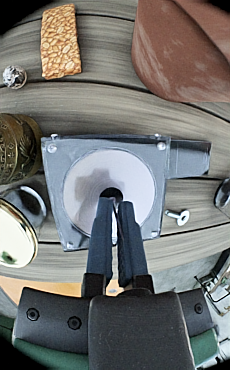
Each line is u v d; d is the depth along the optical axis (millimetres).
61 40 85
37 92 111
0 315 1221
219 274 1991
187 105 162
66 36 85
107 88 131
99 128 144
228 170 222
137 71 124
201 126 177
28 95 109
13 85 85
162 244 232
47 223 163
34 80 107
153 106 151
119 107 142
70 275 202
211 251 300
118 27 104
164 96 136
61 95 120
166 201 202
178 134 172
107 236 69
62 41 86
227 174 224
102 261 56
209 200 231
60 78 115
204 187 216
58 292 280
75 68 104
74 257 191
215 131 187
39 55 94
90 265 53
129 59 125
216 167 210
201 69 57
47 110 122
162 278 1719
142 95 143
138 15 53
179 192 204
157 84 114
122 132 153
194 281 2112
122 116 146
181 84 88
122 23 102
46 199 153
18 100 106
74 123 135
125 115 147
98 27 99
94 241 64
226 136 196
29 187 142
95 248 61
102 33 104
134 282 51
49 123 127
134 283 51
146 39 67
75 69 106
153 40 61
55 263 186
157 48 66
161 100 151
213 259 2012
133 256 62
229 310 1467
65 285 276
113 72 126
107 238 68
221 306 1711
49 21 67
